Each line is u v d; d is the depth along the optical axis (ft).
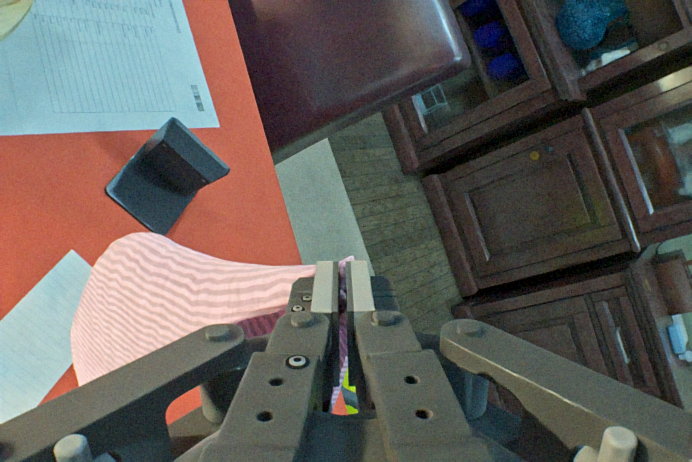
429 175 7.479
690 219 5.284
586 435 0.258
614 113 5.700
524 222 6.649
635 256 6.154
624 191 5.738
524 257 6.706
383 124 7.349
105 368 0.892
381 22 2.032
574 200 6.152
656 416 0.245
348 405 3.297
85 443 0.236
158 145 1.491
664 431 0.234
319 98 2.201
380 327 0.353
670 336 5.570
